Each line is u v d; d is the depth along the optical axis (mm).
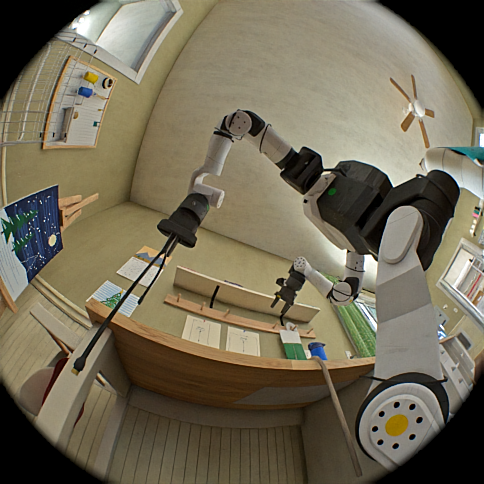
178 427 353
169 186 1901
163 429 322
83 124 696
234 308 1118
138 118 1325
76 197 704
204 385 311
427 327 120
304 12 701
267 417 447
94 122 789
